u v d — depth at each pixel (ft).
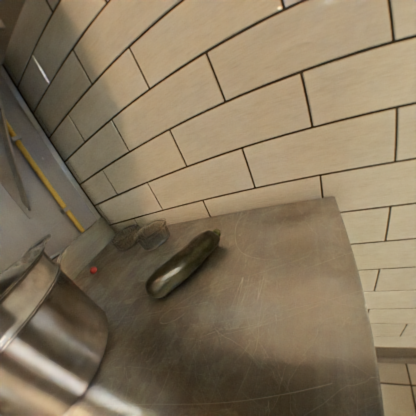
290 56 0.850
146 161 1.690
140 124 1.461
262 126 1.171
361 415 0.394
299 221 1.190
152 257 1.645
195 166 1.559
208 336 0.834
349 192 1.210
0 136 1.466
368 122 0.901
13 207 1.593
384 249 1.348
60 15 1.000
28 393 0.614
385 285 1.551
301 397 0.502
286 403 0.508
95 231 2.336
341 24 0.664
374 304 1.750
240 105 1.131
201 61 1.020
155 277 1.097
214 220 1.699
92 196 2.315
